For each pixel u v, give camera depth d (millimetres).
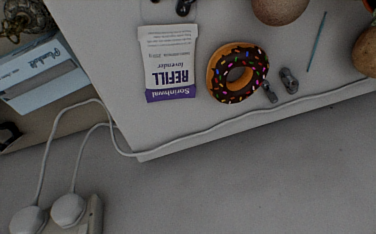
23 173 581
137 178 502
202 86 395
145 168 517
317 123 513
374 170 414
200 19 325
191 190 457
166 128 437
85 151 594
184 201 443
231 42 356
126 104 386
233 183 450
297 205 397
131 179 504
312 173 433
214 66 343
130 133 426
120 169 529
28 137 609
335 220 370
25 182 558
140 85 369
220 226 398
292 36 372
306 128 509
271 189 426
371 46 349
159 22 316
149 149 462
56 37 422
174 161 515
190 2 298
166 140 456
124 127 414
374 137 461
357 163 429
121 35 316
